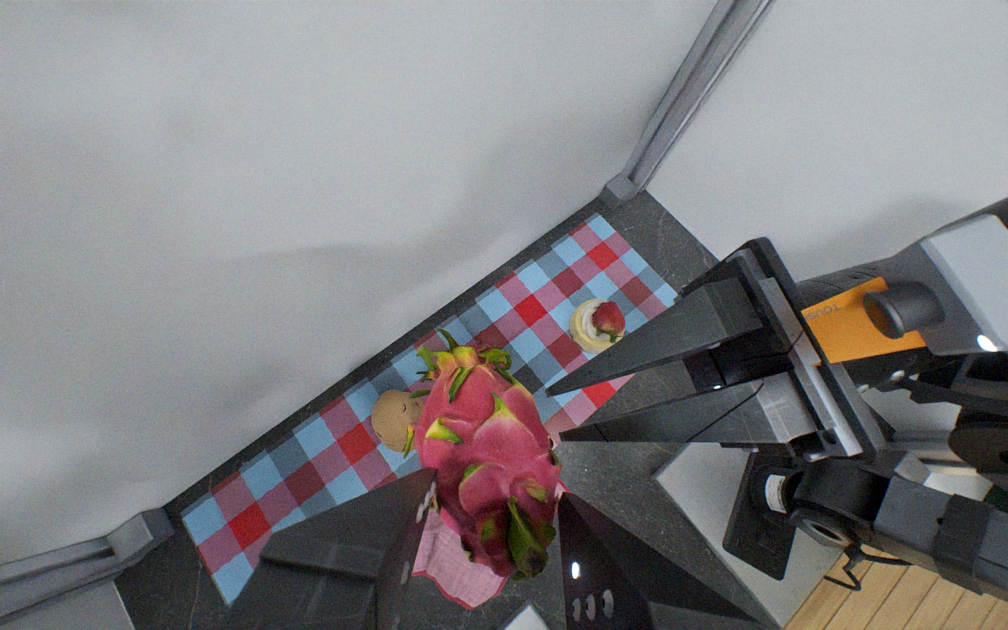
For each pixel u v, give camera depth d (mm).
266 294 276
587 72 321
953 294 105
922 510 317
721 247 590
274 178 204
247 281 253
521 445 173
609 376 183
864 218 414
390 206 290
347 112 202
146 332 231
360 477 485
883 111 351
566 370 541
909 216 382
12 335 179
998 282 99
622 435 177
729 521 472
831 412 151
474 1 199
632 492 496
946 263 104
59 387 221
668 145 520
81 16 116
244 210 208
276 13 147
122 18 122
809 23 355
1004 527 284
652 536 481
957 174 337
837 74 361
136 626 428
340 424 504
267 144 187
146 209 173
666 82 446
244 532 460
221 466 482
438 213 344
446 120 255
